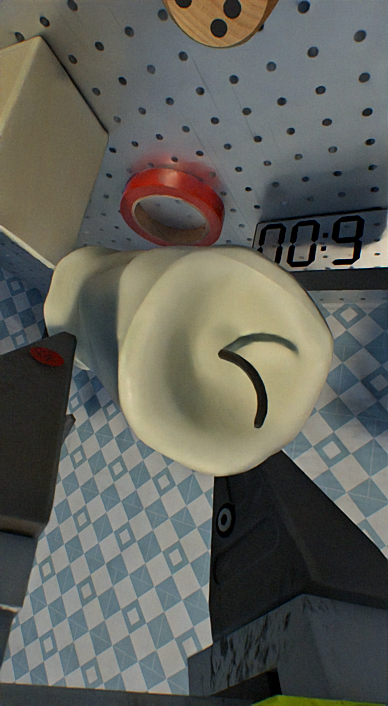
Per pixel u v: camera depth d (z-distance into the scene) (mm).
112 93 284
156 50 246
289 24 215
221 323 76
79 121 290
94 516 601
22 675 575
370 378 469
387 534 412
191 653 470
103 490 609
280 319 75
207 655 83
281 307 74
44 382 76
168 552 525
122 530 570
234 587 83
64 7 234
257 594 77
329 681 58
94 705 57
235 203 371
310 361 78
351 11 203
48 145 266
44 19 248
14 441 58
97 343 91
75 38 251
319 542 75
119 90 280
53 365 83
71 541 608
